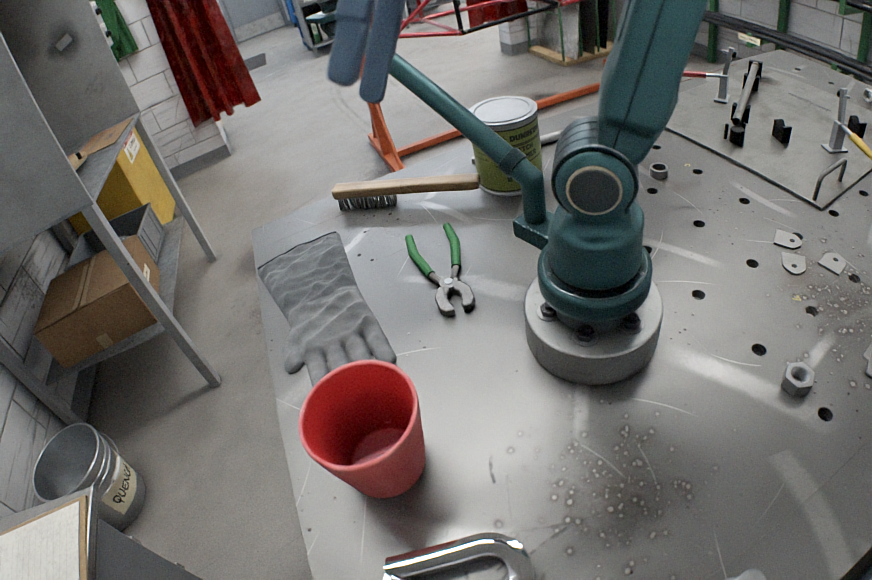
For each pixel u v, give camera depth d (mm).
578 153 354
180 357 1924
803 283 493
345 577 376
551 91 3126
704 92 889
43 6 1465
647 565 331
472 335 556
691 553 327
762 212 599
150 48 2833
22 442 1310
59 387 1659
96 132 1861
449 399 497
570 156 358
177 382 1815
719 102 847
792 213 583
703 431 402
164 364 1912
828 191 590
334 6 564
